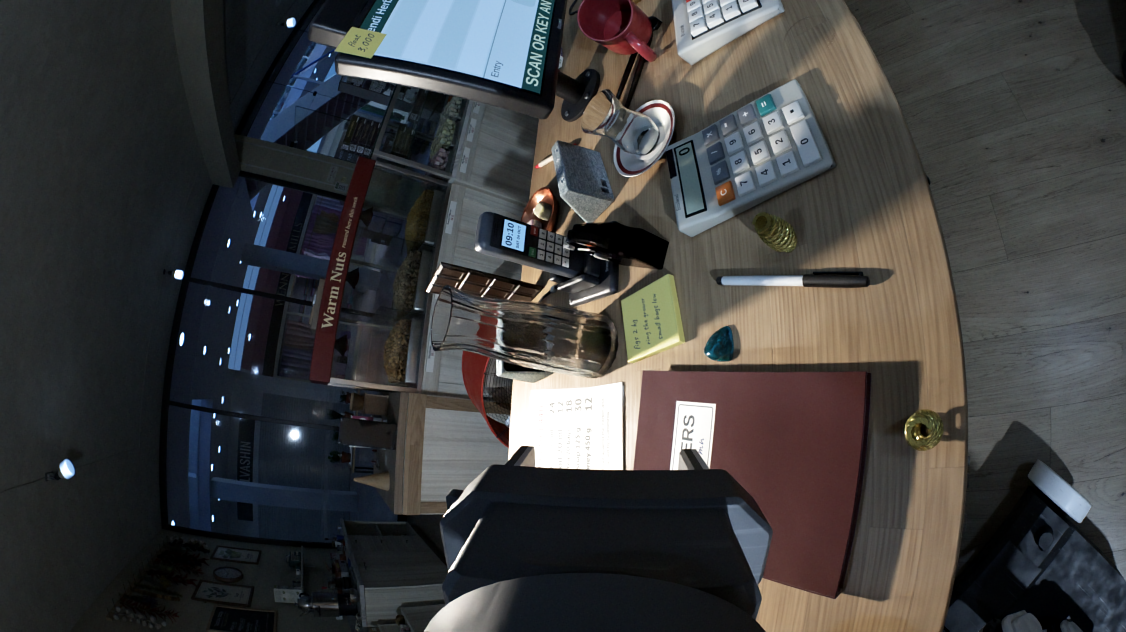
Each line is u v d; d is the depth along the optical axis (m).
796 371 0.295
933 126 0.829
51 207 0.804
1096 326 0.422
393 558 2.908
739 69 0.380
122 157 1.445
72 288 1.169
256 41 3.078
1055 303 0.532
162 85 1.616
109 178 1.358
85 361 1.393
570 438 0.518
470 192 1.869
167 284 2.829
